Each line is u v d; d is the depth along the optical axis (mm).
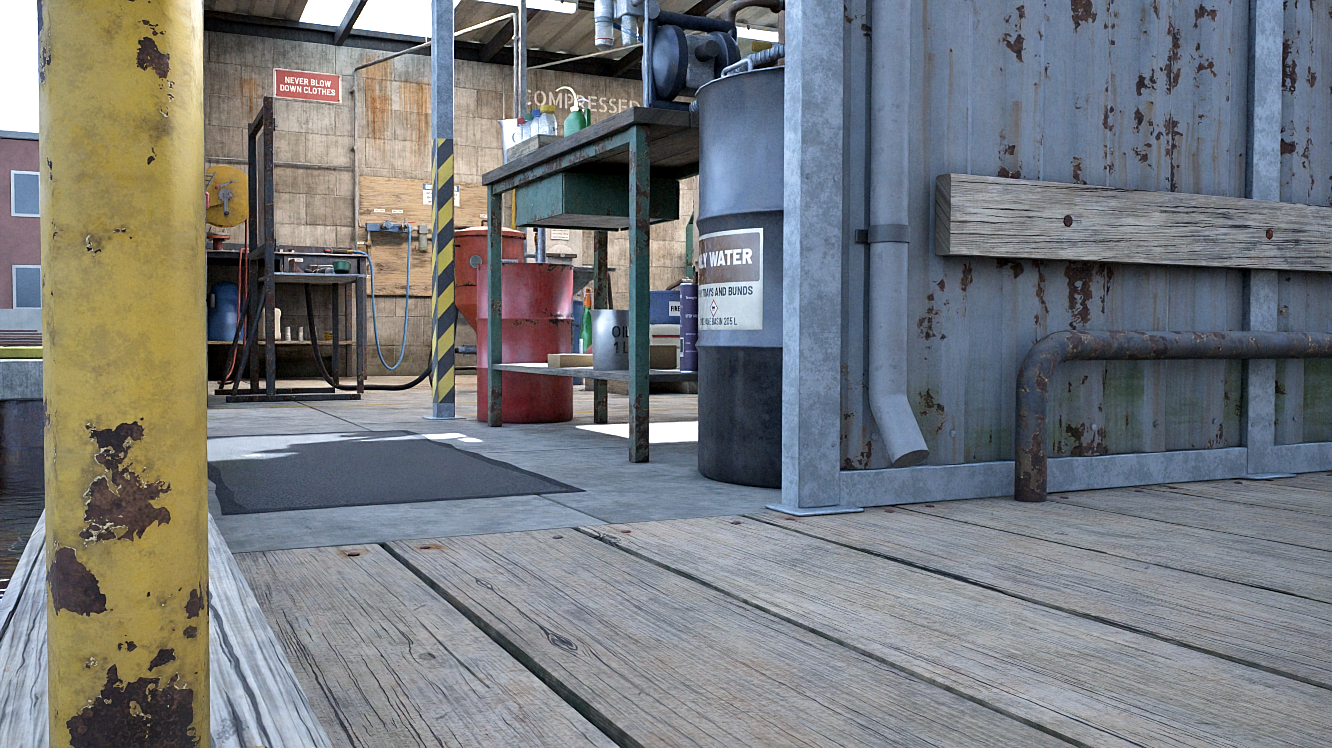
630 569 1500
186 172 354
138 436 343
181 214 353
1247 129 2510
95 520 340
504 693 980
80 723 343
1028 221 2142
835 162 1996
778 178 2269
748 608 1286
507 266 3993
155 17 343
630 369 2785
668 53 2835
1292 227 2482
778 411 2284
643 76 2899
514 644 1136
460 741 862
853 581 1433
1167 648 1129
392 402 5271
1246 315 2518
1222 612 1276
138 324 342
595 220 3584
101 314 338
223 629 617
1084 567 1524
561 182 3297
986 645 1137
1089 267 2285
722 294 2374
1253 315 2501
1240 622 1231
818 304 1990
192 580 359
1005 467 2198
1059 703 955
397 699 961
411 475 2499
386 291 8736
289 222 8423
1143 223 2280
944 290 2122
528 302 3996
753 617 1245
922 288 2116
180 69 351
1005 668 1057
